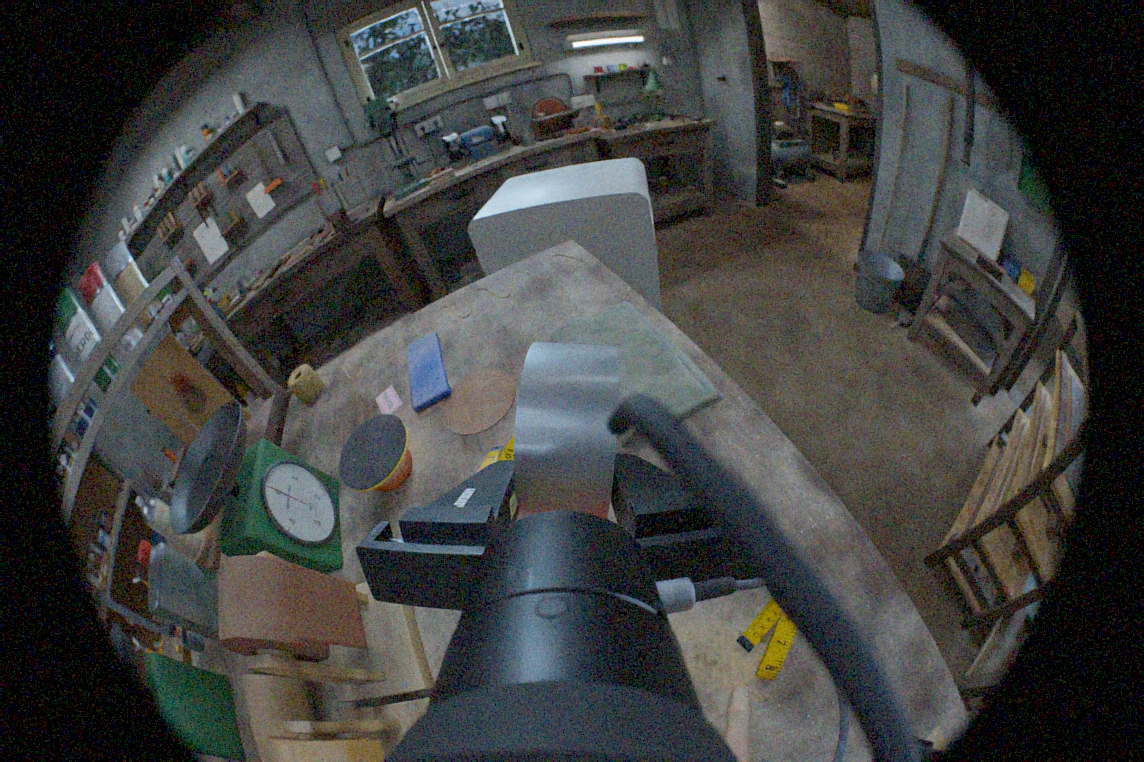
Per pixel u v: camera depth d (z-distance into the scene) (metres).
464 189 1.677
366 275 2.209
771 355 1.463
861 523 0.904
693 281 1.919
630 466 0.177
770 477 0.352
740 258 1.984
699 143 1.954
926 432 0.987
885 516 0.879
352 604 0.256
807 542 0.294
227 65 0.672
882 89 0.832
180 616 0.204
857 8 1.092
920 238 1.188
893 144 1.017
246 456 0.359
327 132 1.434
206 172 1.075
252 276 1.672
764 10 1.515
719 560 0.107
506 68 1.633
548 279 0.703
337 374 0.687
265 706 0.178
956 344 0.972
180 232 1.157
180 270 0.388
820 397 1.262
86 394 0.138
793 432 1.206
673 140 1.884
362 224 1.490
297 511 0.368
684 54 1.831
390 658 0.282
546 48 1.590
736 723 0.187
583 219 0.883
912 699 0.128
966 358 0.928
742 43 1.424
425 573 0.106
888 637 0.193
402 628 0.305
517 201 0.926
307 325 2.205
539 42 1.543
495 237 0.959
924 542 0.748
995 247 0.632
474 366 0.582
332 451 0.537
